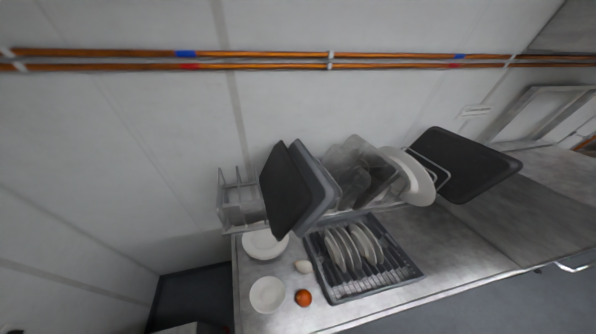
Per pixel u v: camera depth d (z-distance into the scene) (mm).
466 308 1559
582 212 852
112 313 1098
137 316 1289
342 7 564
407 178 796
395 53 677
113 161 754
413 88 838
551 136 1474
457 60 787
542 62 904
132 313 1249
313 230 1268
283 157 716
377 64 688
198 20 511
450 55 730
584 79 1068
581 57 897
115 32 490
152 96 618
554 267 1865
